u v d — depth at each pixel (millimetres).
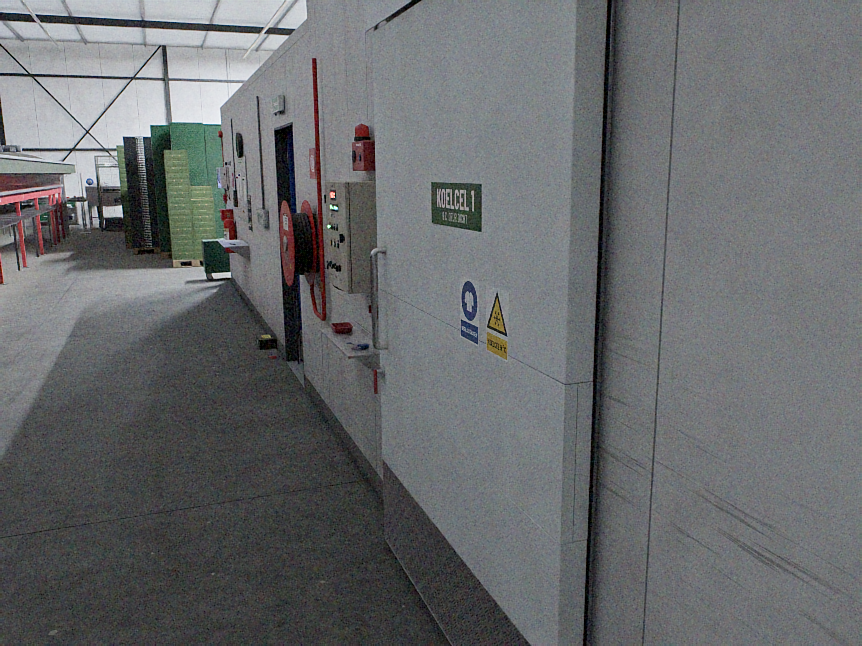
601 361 1789
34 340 7706
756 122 1272
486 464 2234
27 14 19254
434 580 2793
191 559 3314
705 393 1450
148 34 22863
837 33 1110
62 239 19519
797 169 1199
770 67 1234
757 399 1321
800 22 1171
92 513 3772
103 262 14390
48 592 3064
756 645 1373
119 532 3569
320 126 4576
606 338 1763
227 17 20469
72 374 6387
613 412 1760
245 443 4722
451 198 2328
